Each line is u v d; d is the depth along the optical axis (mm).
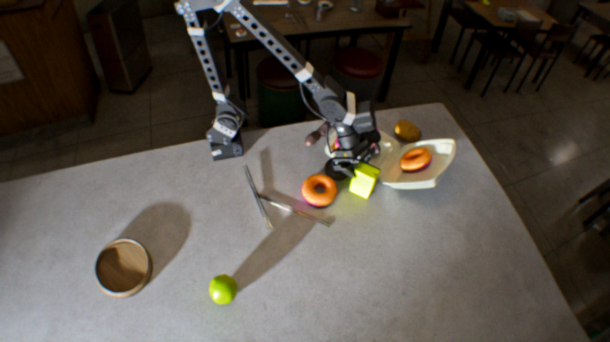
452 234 976
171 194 999
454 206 1040
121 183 1008
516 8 2749
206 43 787
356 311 824
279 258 903
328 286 863
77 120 2300
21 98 1957
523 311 821
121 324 746
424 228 985
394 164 1111
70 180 996
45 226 883
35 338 682
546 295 849
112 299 783
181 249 895
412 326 802
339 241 945
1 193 933
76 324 723
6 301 726
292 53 797
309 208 1005
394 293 858
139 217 942
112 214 938
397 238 960
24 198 933
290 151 1133
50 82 1976
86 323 730
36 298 745
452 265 913
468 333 787
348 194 1044
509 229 995
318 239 945
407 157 1092
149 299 798
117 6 2122
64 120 2249
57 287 775
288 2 2208
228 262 884
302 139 1169
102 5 2145
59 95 2082
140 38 2509
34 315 716
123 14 2187
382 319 813
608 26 3093
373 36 3081
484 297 852
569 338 763
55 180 990
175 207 973
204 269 866
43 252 831
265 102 2255
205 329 768
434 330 795
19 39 1668
